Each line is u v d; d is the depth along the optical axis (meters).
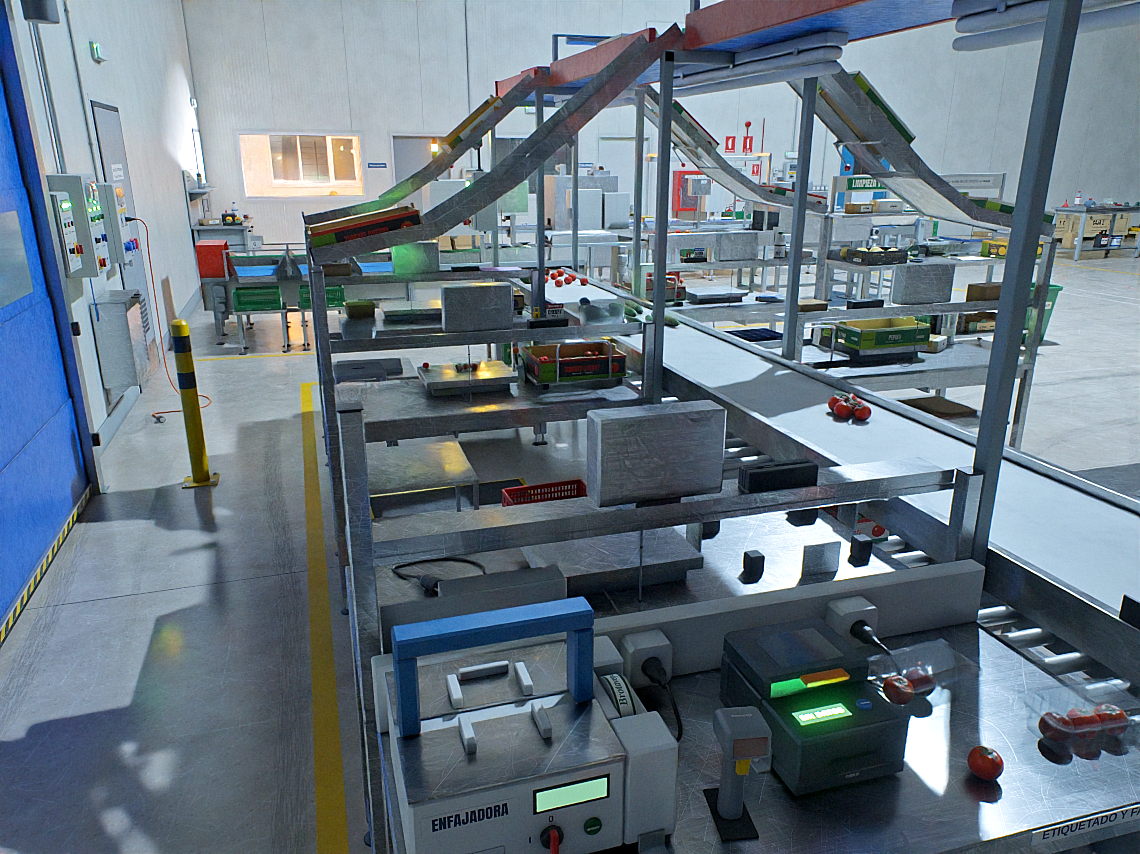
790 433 2.664
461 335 3.275
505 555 2.140
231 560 3.886
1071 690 1.611
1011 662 1.697
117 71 7.078
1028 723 1.517
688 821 1.290
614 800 1.195
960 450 2.602
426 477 3.493
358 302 5.369
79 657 3.148
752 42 3.019
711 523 2.258
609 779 1.180
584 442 5.477
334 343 3.141
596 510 1.707
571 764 1.158
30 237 4.106
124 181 6.781
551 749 1.187
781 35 2.850
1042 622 1.773
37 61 4.801
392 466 3.617
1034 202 1.658
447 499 4.544
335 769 2.566
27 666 3.098
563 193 11.409
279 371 7.283
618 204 9.648
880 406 3.058
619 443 1.623
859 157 3.885
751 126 15.726
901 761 1.378
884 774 1.373
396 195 4.751
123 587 3.650
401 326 5.024
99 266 4.947
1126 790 1.364
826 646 1.473
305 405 6.290
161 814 2.403
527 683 1.304
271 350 8.067
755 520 2.346
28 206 4.127
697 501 1.677
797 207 3.505
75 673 3.053
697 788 1.356
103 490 4.685
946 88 16.699
